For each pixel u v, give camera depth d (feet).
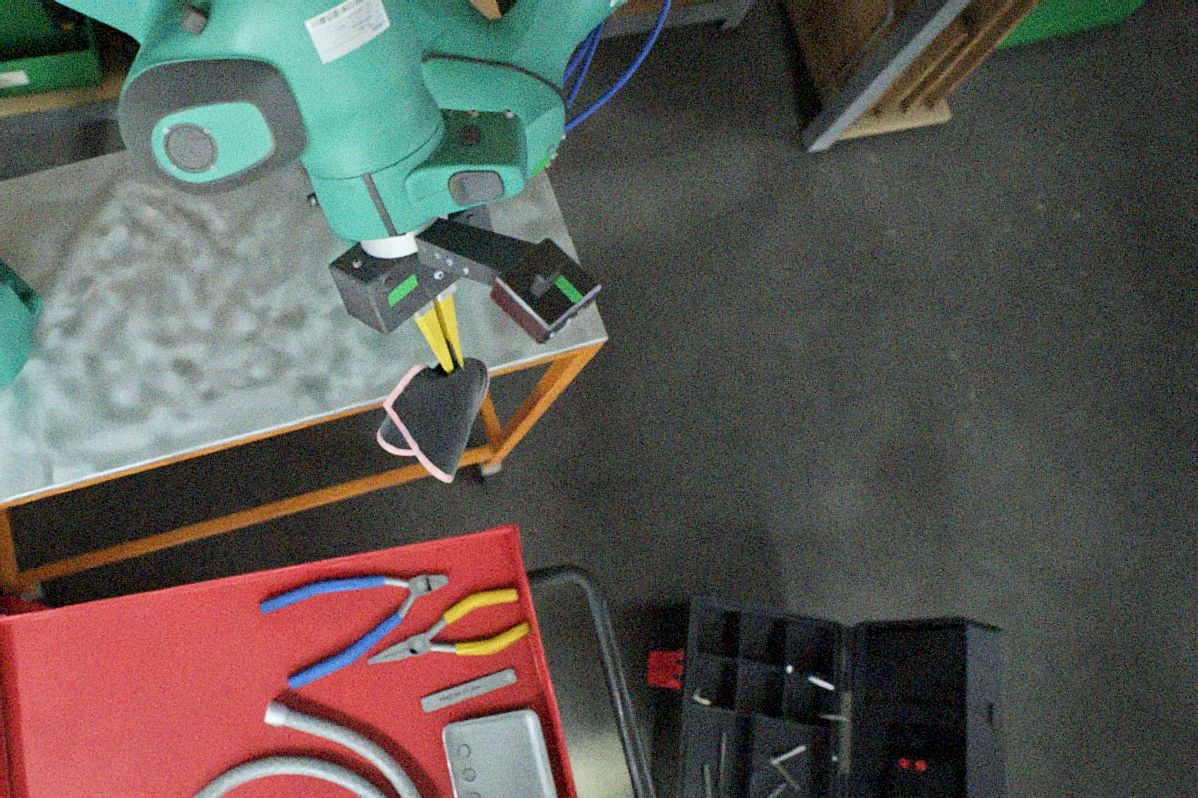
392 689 3.362
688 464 6.381
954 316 6.626
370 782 3.283
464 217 2.103
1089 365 6.520
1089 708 5.942
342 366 3.789
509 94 2.667
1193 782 5.822
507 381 6.550
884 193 6.877
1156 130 6.977
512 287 1.775
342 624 3.423
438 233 1.992
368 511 6.330
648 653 6.067
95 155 7.050
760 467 6.369
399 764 3.297
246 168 1.848
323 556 6.257
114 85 6.775
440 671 3.376
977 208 6.836
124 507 6.361
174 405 3.757
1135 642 6.041
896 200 6.862
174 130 1.816
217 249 3.929
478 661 3.383
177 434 3.726
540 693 3.351
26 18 6.920
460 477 6.381
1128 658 6.016
